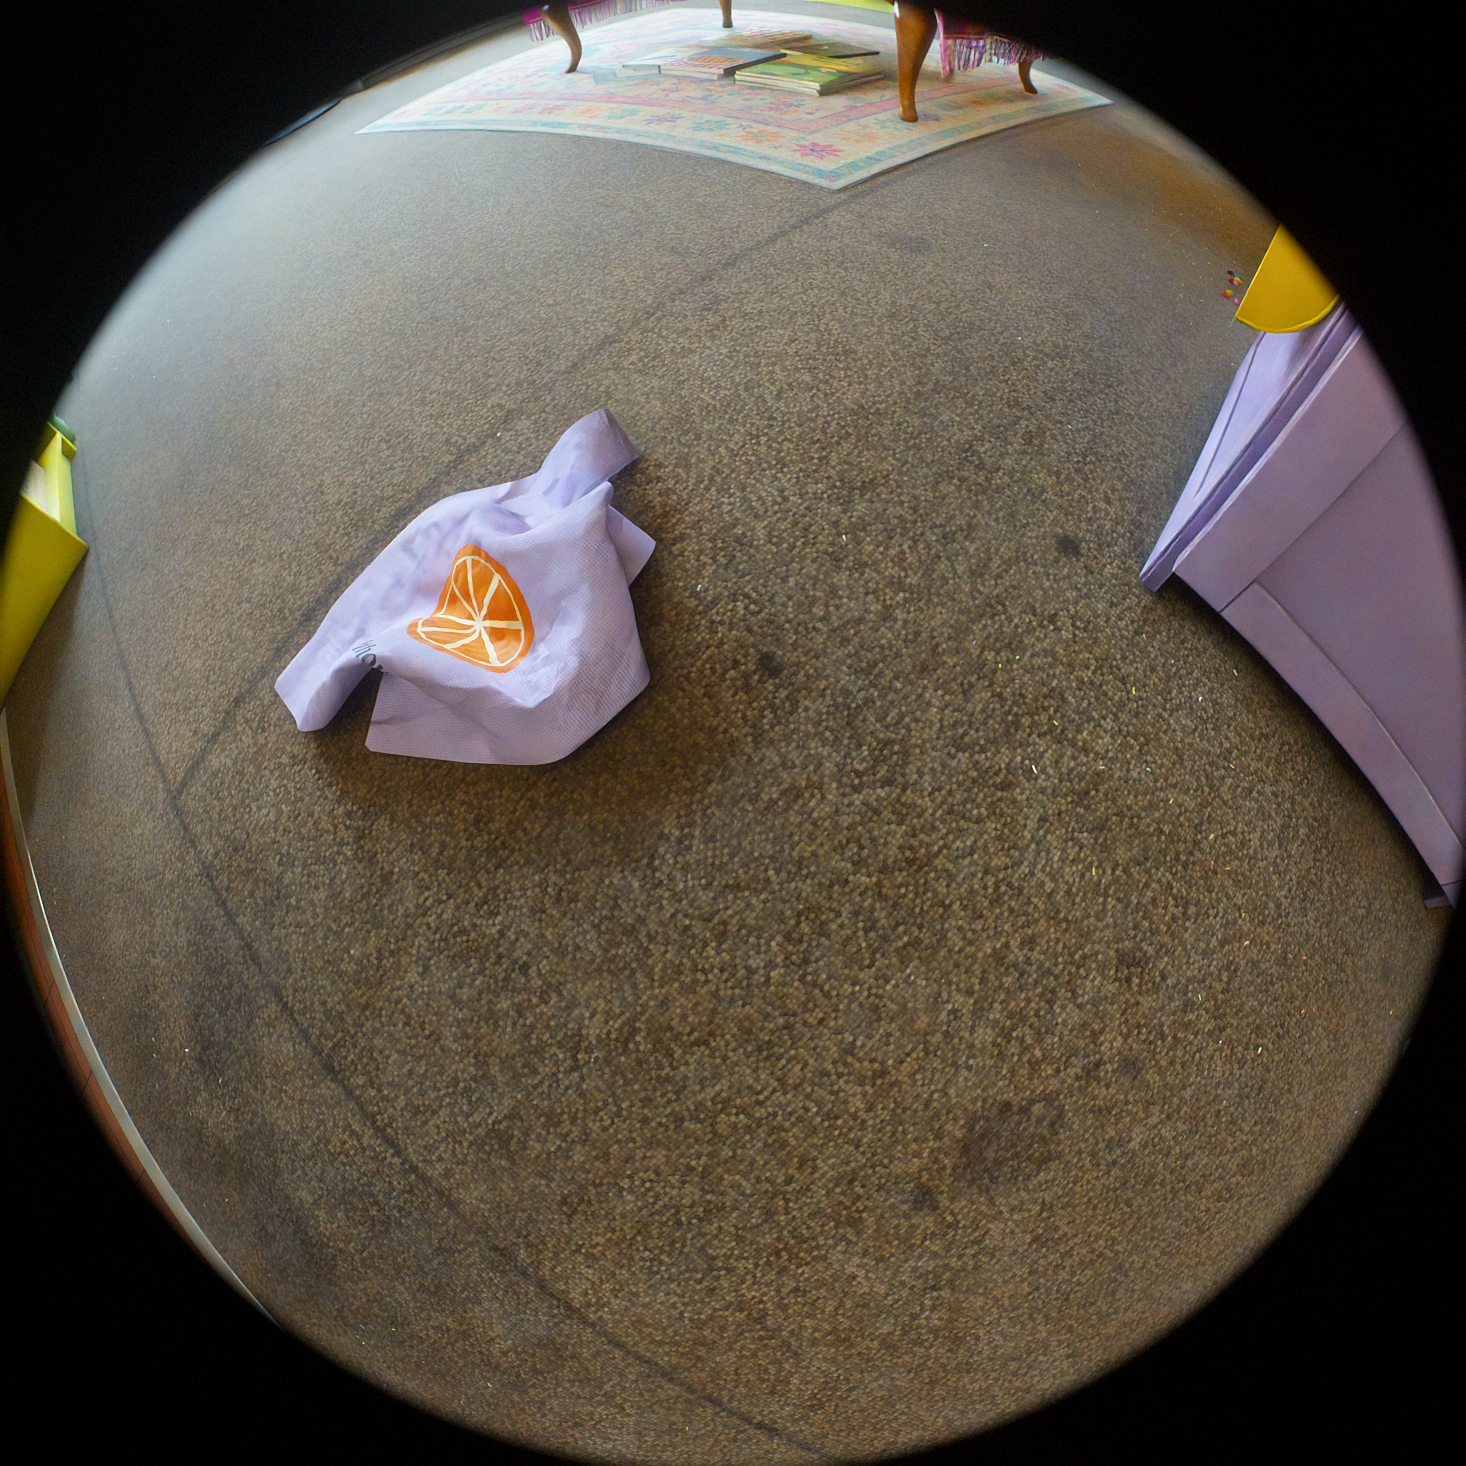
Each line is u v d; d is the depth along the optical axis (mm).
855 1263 383
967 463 580
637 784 510
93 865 525
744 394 622
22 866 531
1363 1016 379
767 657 533
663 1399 342
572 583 479
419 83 1419
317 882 503
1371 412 209
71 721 593
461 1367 352
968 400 605
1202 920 439
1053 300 660
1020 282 672
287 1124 434
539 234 771
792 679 526
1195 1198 359
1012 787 488
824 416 606
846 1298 373
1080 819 476
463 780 521
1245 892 440
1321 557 322
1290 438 279
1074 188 779
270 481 660
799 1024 449
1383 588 283
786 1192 409
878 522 565
